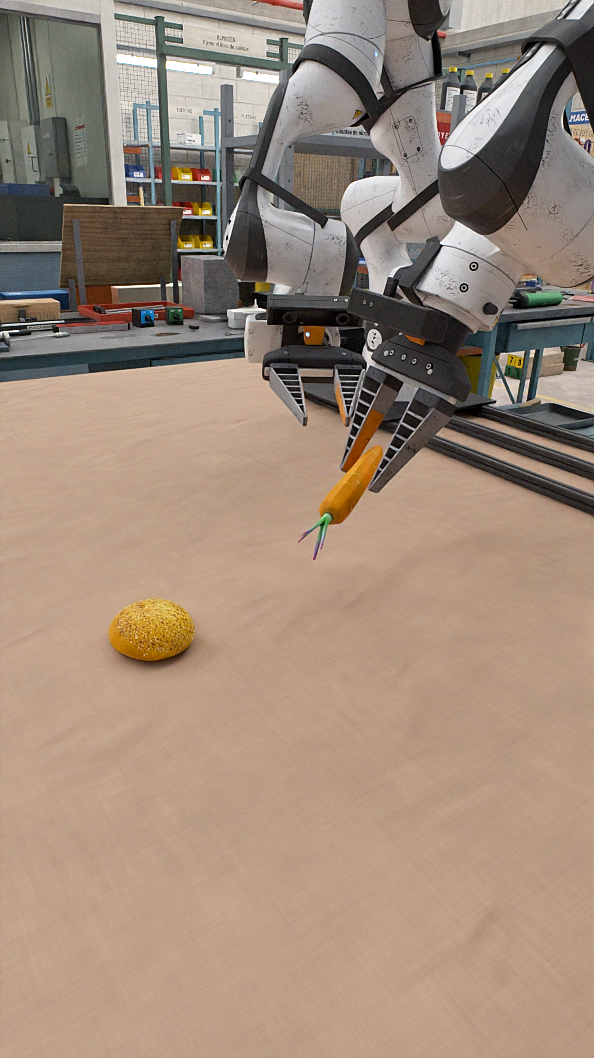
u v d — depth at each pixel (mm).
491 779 488
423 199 1164
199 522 866
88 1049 327
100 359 1958
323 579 743
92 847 429
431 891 407
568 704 565
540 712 555
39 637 631
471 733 531
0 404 1331
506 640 646
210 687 573
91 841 433
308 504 927
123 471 1021
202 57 4610
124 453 1094
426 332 619
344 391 851
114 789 471
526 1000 352
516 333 2885
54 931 379
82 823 445
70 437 1160
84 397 1394
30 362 1857
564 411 3792
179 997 349
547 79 510
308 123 920
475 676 595
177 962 365
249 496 947
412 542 830
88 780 478
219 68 7157
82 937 376
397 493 971
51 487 958
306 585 730
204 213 7202
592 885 414
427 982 359
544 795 476
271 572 754
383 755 507
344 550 806
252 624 660
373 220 1233
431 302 680
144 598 698
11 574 735
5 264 4038
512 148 515
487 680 591
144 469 1031
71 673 585
